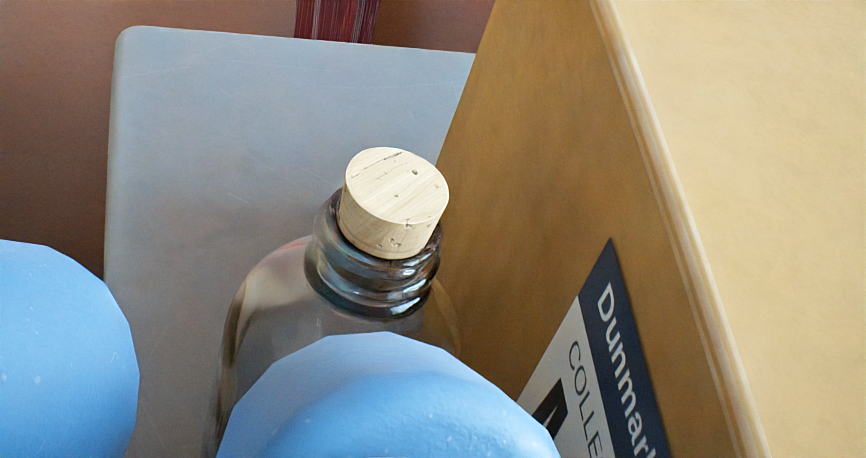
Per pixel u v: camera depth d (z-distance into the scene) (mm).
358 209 156
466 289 246
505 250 224
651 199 163
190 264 267
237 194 288
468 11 840
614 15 190
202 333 252
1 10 773
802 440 129
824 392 135
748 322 142
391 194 158
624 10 192
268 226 282
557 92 207
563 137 201
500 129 237
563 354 186
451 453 70
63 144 869
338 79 332
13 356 78
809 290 149
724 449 131
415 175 162
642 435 153
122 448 90
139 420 231
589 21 195
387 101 330
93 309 88
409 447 70
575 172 193
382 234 156
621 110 177
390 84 336
